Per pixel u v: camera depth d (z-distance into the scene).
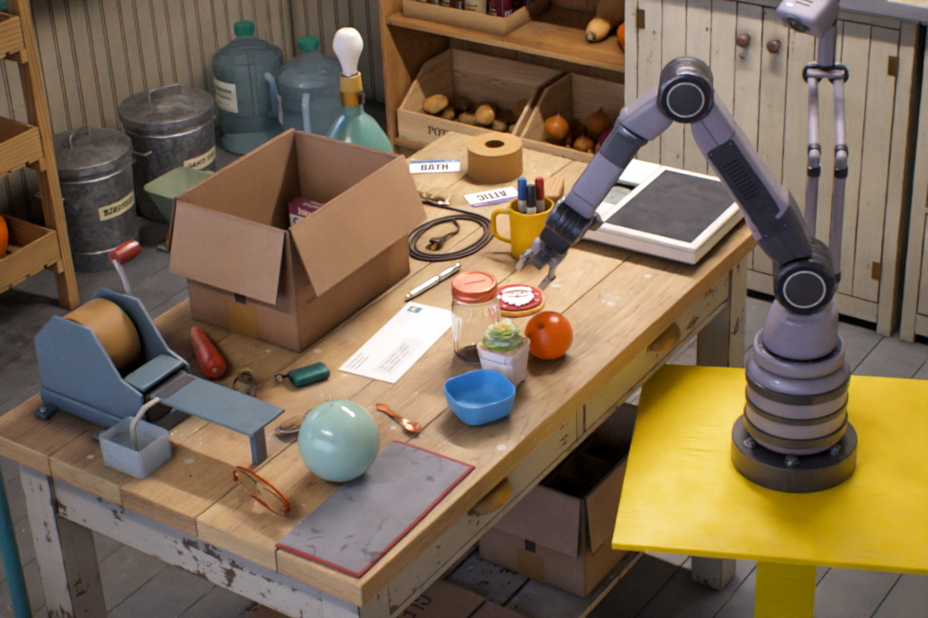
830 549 2.687
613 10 5.113
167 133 5.088
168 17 5.546
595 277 3.090
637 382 3.062
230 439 2.694
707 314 3.240
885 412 3.008
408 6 5.319
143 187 5.212
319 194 3.176
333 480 2.547
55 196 4.648
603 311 2.985
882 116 4.232
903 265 4.437
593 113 5.282
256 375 2.854
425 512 2.501
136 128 5.093
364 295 3.025
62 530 2.834
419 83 5.536
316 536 2.465
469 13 5.201
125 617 3.650
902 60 4.141
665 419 3.020
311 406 2.765
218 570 2.627
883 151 4.271
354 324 2.984
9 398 4.422
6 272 4.569
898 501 2.786
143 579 3.758
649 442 2.962
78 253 4.962
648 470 2.891
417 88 5.533
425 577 2.599
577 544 3.217
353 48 3.141
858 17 4.160
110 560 3.821
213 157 5.240
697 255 3.080
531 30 5.195
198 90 5.250
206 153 5.193
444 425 2.701
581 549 3.239
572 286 3.066
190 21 5.633
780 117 4.397
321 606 2.517
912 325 4.433
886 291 4.434
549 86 5.334
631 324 2.942
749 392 2.828
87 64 5.298
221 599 3.687
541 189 3.122
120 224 4.964
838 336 2.807
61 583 2.888
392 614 2.549
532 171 3.481
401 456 2.628
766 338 2.776
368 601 2.394
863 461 2.885
